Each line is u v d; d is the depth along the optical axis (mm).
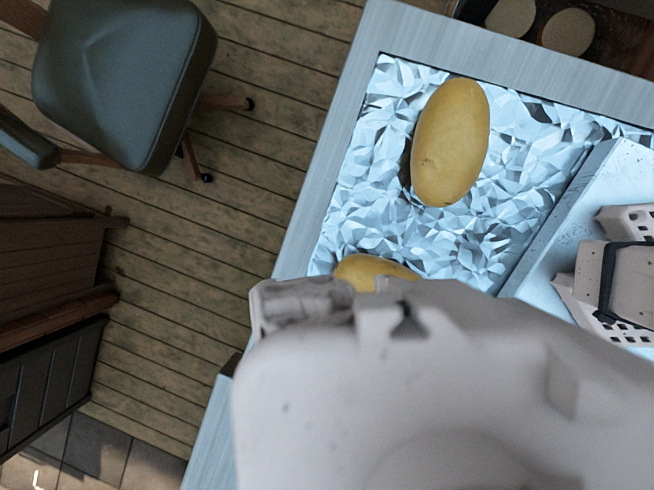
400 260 203
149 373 1334
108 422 1412
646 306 109
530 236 189
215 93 1089
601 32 463
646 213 147
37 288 943
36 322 935
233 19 1039
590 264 135
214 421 245
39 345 1020
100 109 678
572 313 173
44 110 741
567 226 169
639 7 195
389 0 180
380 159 195
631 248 116
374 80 188
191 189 1163
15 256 841
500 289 197
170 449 1386
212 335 1257
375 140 193
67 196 1245
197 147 1132
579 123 176
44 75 692
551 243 172
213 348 1266
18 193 1001
